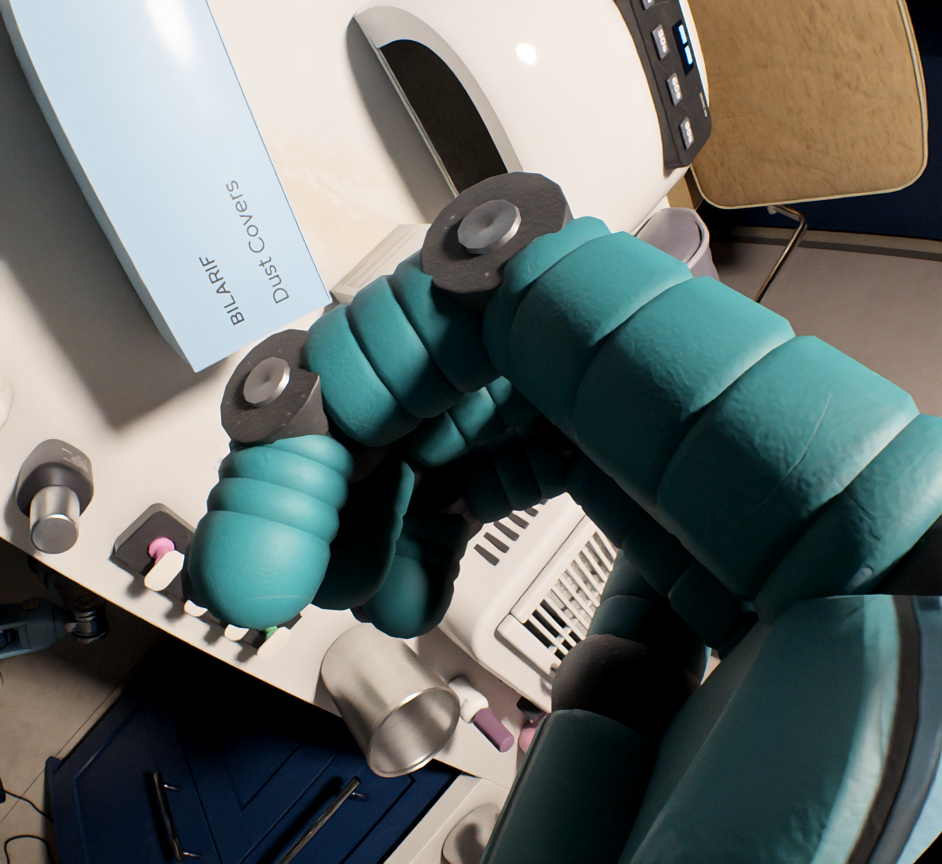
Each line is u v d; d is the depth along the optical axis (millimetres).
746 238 1441
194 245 189
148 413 282
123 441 278
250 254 201
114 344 263
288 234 207
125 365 269
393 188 327
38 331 241
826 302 1170
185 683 940
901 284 1090
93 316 254
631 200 323
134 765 876
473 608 394
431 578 64
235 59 256
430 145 325
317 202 302
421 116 314
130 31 156
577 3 258
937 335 972
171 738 867
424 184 338
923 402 910
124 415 275
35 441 253
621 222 330
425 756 372
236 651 353
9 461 248
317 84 283
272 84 270
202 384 295
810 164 775
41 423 252
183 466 301
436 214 349
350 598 55
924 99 639
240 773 761
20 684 944
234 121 184
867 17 559
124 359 268
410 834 572
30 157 218
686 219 433
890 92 627
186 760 821
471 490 68
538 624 411
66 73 150
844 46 606
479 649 392
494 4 245
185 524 302
